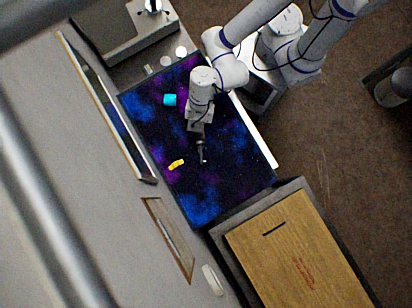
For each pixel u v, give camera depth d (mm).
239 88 2384
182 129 1621
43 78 589
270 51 1732
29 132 400
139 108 1633
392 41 2685
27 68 531
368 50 2680
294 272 1641
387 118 2627
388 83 2467
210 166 1602
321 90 2653
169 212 1198
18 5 217
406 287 2504
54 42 881
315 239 1655
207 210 1583
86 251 213
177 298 634
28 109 438
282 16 1551
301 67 1468
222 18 2719
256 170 1598
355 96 2646
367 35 2692
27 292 239
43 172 217
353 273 1638
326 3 1137
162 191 1344
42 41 747
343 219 2557
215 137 1615
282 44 1562
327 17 1134
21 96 440
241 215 1778
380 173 2587
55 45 871
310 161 2602
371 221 2553
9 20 218
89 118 776
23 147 214
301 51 1407
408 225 2547
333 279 1636
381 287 2507
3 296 214
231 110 1627
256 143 1611
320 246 1652
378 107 2636
